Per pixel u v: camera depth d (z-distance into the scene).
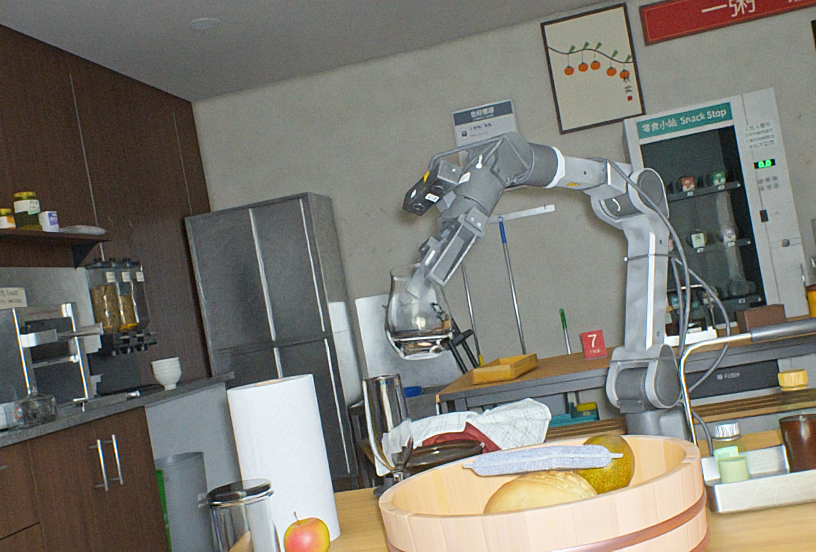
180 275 5.338
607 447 1.094
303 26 4.846
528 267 5.535
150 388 4.001
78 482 2.976
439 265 1.140
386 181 5.696
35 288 3.958
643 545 0.880
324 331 5.324
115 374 4.087
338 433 5.347
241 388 1.314
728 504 1.063
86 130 4.617
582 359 3.344
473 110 5.571
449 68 5.604
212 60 5.146
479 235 1.136
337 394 5.359
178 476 3.968
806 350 2.867
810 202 5.217
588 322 5.472
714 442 1.487
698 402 4.676
